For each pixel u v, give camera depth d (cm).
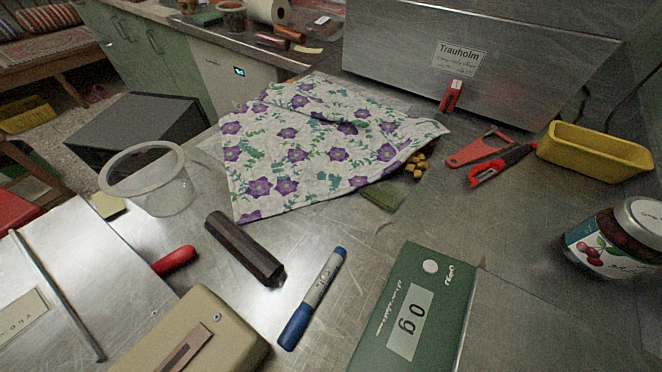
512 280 29.4
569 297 28.2
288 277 29.3
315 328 25.9
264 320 26.3
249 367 20.5
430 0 42.1
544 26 36.3
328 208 35.8
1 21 182.3
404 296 25.1
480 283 24.0
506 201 37.0
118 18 135.0
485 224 34.4
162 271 28.3
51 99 214.3
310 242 32.2
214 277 29.2
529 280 29.4
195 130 129.2
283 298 27.7
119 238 25.0
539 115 43.6
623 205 25.5
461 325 22.5
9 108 187.5
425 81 51.4
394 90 57.6
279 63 70.8
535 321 21.9
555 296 28.3
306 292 28.2
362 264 30.4
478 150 42.8
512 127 48.9
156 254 30.9
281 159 41.4
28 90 221.8
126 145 102.7
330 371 23.6
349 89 57.3
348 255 31.1
